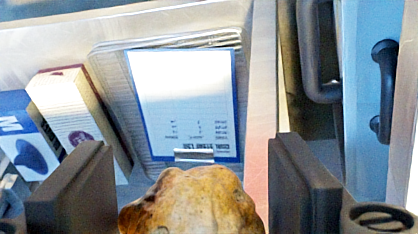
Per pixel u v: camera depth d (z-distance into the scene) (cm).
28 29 92.4
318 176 8.1
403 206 25.1
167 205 9.4
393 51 41.5
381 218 7.2
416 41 19.4
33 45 94.9
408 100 21.6
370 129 49.2
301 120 133.0
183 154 107.5
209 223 9.2
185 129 102.6
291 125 122.4
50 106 96.9
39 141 103.7
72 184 8.6
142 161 116.2
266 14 75.0
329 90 56.7
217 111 97.8
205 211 9.4
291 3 112.4
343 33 43.5
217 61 88.9
